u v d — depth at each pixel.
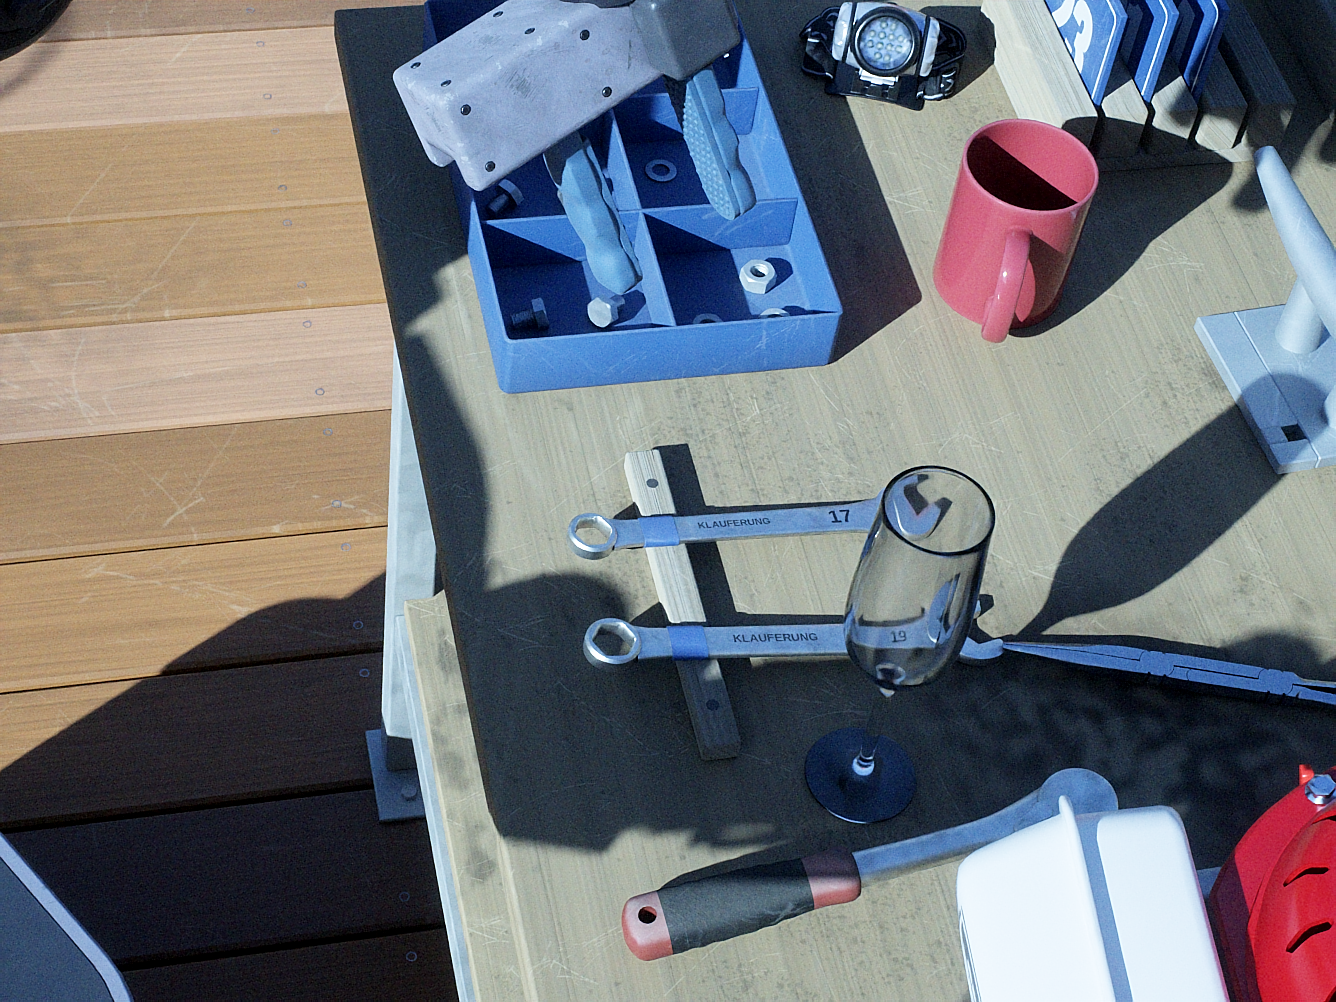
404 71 0.958
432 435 1.400
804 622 1.342
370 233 2.632
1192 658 1.337
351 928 2.101
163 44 2.792
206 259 2.583
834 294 1.442
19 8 1.100
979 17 1.677
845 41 1.587
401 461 1.876
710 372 1.446
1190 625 1.368
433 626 1.995
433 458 1.390
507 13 0.967
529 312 1.447
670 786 1.266
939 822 1.269
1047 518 1.408
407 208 1.515
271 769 2.193
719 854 1.243
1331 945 0.915
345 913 2.108
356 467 2.424
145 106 2.724
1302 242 1.469
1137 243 1.562
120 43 2.786
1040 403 1.465
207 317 2.531
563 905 1.215
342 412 2.479
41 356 2.475
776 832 1.255
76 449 2.403
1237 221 1.585
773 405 1.442
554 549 1.357
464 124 0.940
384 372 2.508
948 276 1.496
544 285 1.479
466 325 1.458
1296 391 1.479
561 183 0.997
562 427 1.414
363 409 2.483
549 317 1.463
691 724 1.292
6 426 2.412
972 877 0.998
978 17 1.691
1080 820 1.001
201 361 2.492
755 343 1.435
